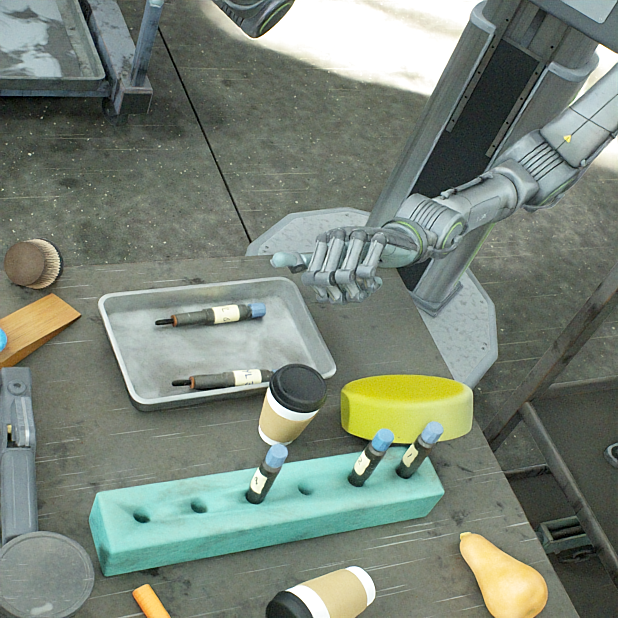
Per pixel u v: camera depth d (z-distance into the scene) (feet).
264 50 10.685
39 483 3.702
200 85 10.014
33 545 3.307
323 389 3.890
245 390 4.089
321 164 9.764
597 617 6.748
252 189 9.267
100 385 4.044
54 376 4.011
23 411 3.463
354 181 9.740
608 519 5.851
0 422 3.736
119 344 4.181
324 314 4.625
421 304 7.671
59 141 8.963
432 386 4.093
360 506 3.784
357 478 3.791
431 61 11.442
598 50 12.655
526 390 6.103
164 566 3.633
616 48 5.163
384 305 4.768
